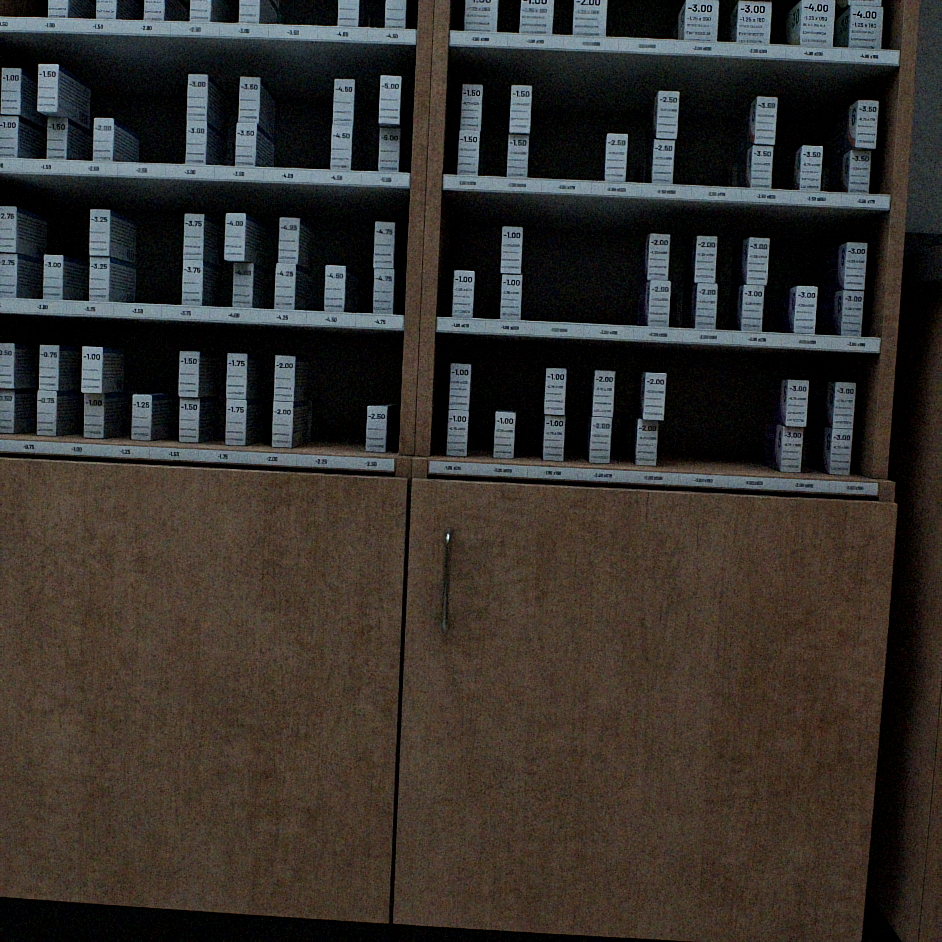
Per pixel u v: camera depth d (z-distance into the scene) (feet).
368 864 4.445
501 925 4.446
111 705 4.430
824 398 4.661
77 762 4.452
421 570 4.349
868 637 4.312
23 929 4.806
